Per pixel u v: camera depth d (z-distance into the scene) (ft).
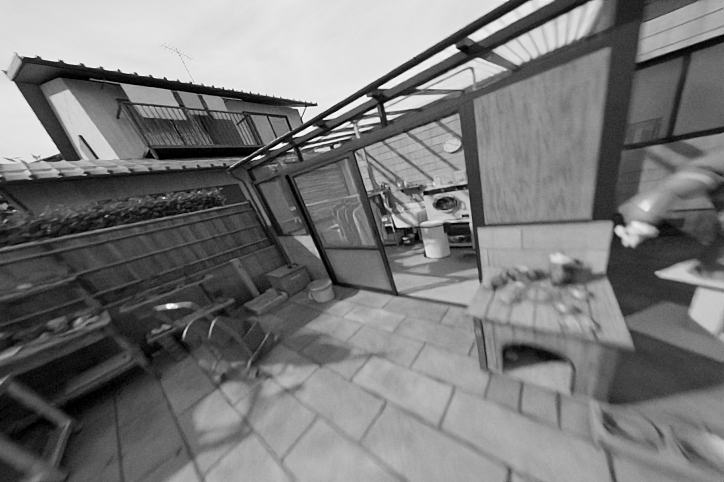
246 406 5.048
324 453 3.792
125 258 7.754
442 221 10.472
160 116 15.985
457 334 5.796
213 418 4.930
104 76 15.182
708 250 3.853
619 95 3.187
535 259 4.930
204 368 6.669
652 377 3.838
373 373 5.179
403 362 5.295
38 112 21.352
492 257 5.463
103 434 5.148
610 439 2.893
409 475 3.274
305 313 8.579
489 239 5.281
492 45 3.663
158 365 7.340
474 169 4.711
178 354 7.263
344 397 4.735
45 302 6.559
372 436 3.887
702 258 3.938
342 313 7.999
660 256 7.192
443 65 4.130
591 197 3.900
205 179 16.544
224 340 5.340
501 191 4.635
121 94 16.456
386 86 5.231
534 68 3.514
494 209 4.886
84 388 5.675
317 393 4.976
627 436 2.938
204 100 18.817
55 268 6.172
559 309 3.440
